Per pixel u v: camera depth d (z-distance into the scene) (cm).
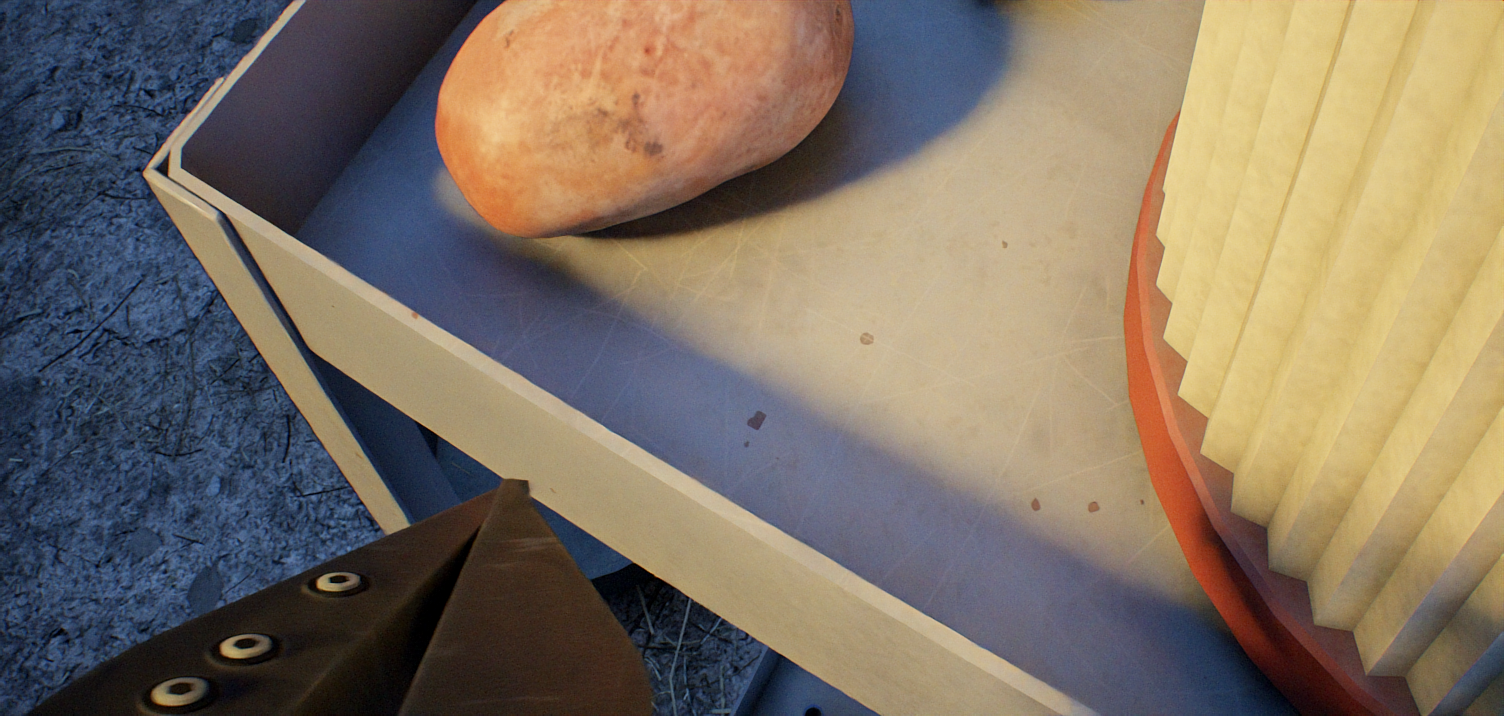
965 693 20.2
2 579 120.4
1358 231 15.8
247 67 27.6
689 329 28.3
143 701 8.1
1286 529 20.0
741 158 27.1
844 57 27.8
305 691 8.5
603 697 8.3
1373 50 14.7
